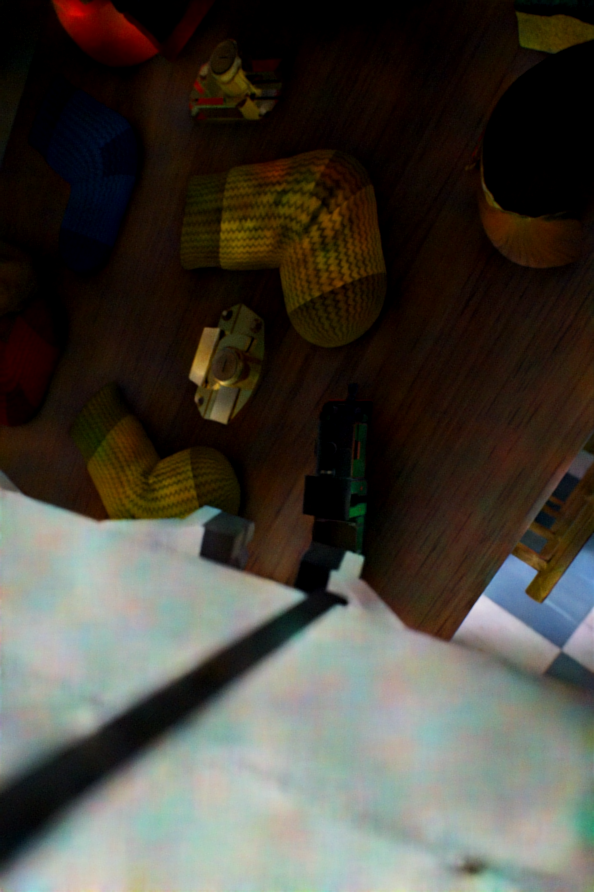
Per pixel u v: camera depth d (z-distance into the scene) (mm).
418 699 65
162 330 322
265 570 282
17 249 357
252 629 59
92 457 338
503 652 1020
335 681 64
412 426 242
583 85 187
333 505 228
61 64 374
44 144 367
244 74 280
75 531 86
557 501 821
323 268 249
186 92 314
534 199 216
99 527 91
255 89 284
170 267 319
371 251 240
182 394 314
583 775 58
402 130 245
